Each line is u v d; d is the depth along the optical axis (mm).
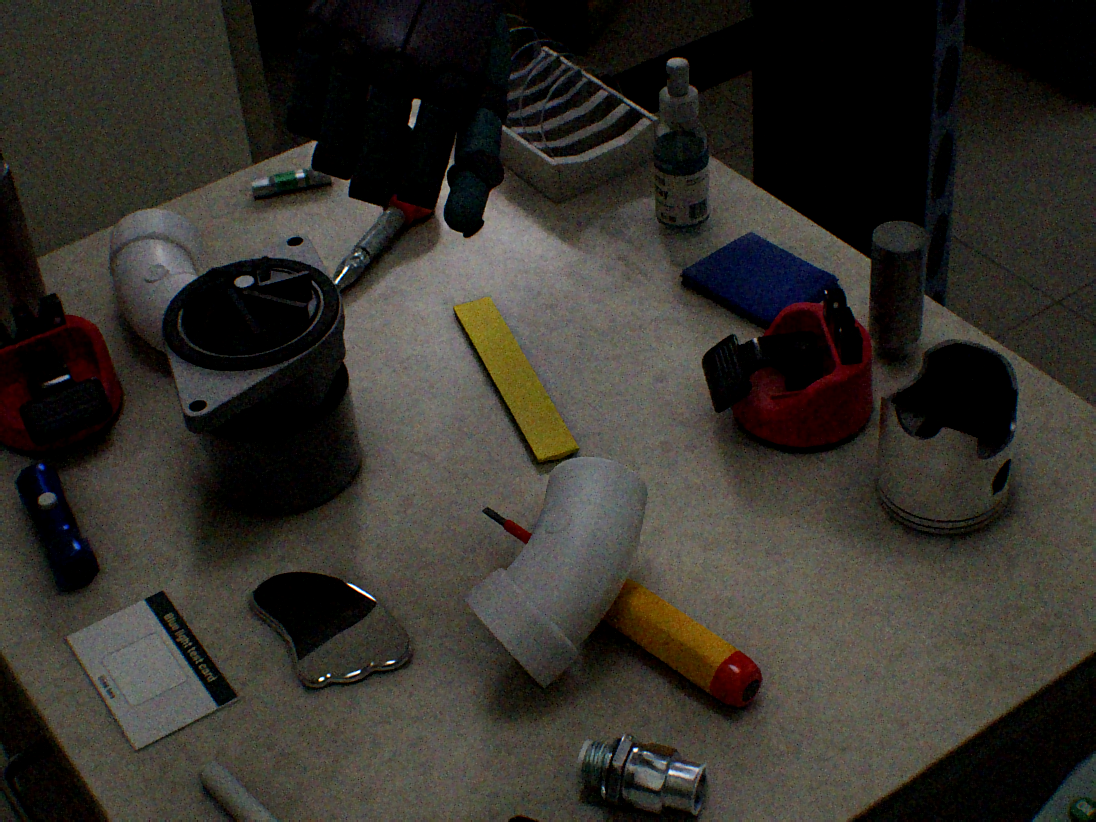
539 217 1173
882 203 1670
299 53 752
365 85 748
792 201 1712
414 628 908
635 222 1161
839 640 882
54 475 987
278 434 967
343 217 1189
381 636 898
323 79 756
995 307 2518
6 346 1033
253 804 816
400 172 783
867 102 1611
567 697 867
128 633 916
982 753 846
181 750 858
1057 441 977
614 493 865
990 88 2954
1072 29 2829
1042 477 957
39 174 2359
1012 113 2892
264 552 957
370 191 759
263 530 970
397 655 888
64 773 1054
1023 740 866
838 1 1560
